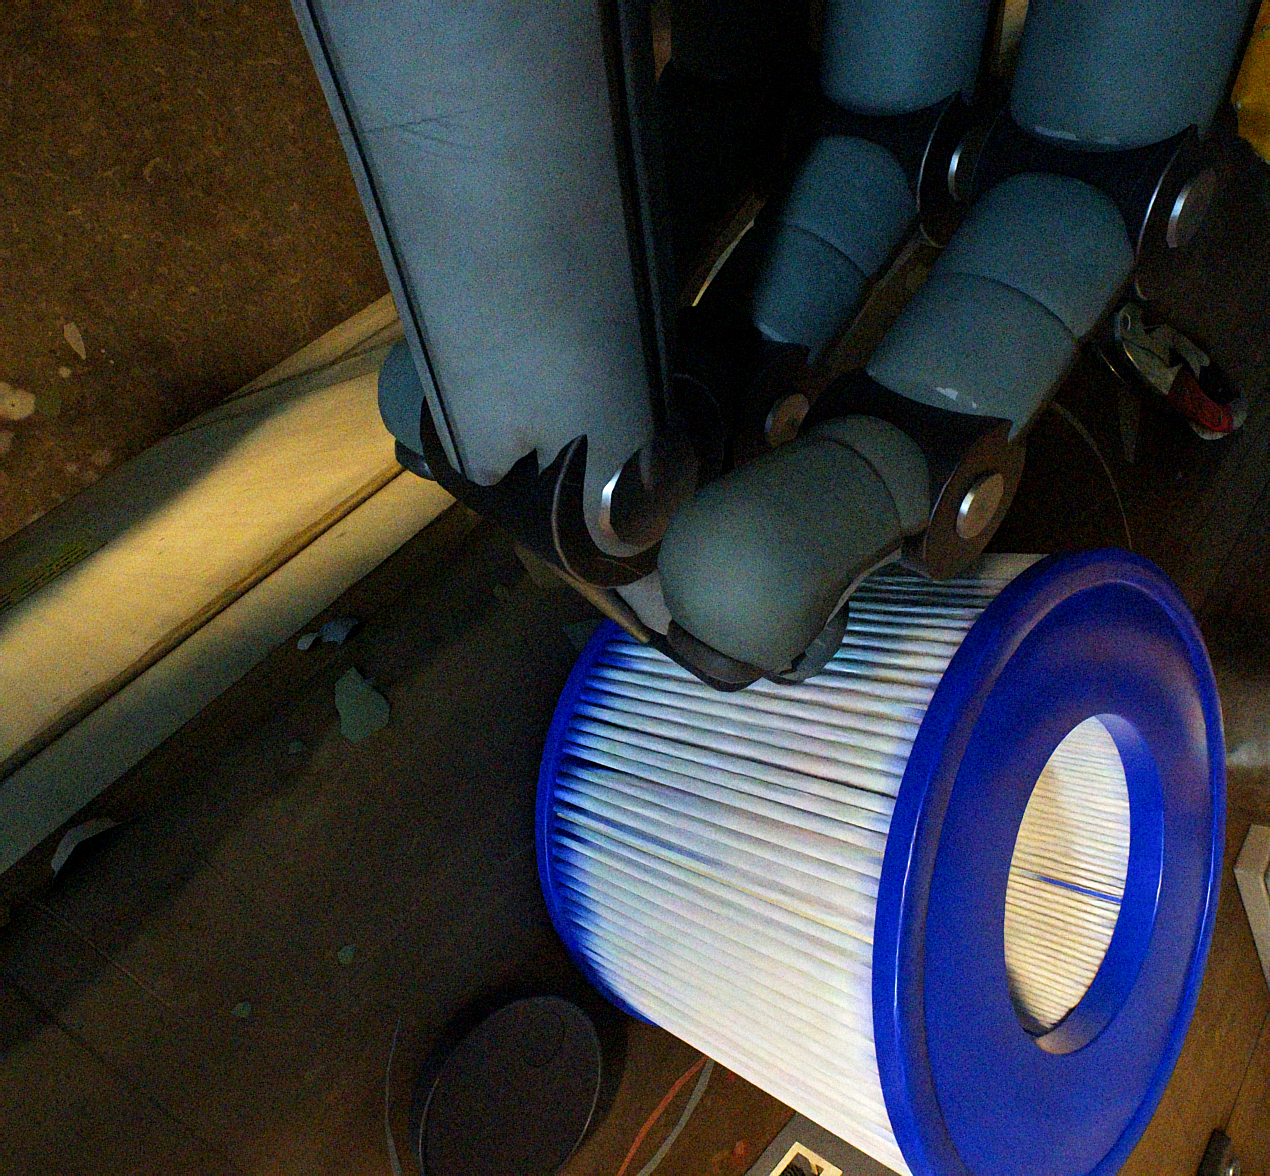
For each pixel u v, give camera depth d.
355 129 0.054
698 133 0.093
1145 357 0.308
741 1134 0.217
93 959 0.131
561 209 0.055
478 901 0.170
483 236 0.055
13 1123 0.126
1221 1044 0.411
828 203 0.082
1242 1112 0.432
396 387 0.085
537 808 0.175
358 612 0.170
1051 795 0.181
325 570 0.230
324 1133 0.153
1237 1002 0.421
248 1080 0.145
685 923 0.146
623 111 0.054
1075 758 0.175
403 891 0.160
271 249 1.014
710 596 0.062
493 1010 0.163
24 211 0.872
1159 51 0.065
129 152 0.924
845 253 0.082
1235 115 0.072
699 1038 0.159
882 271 0.083
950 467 0.068
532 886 0.177
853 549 0.064
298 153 1.026
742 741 0.143
